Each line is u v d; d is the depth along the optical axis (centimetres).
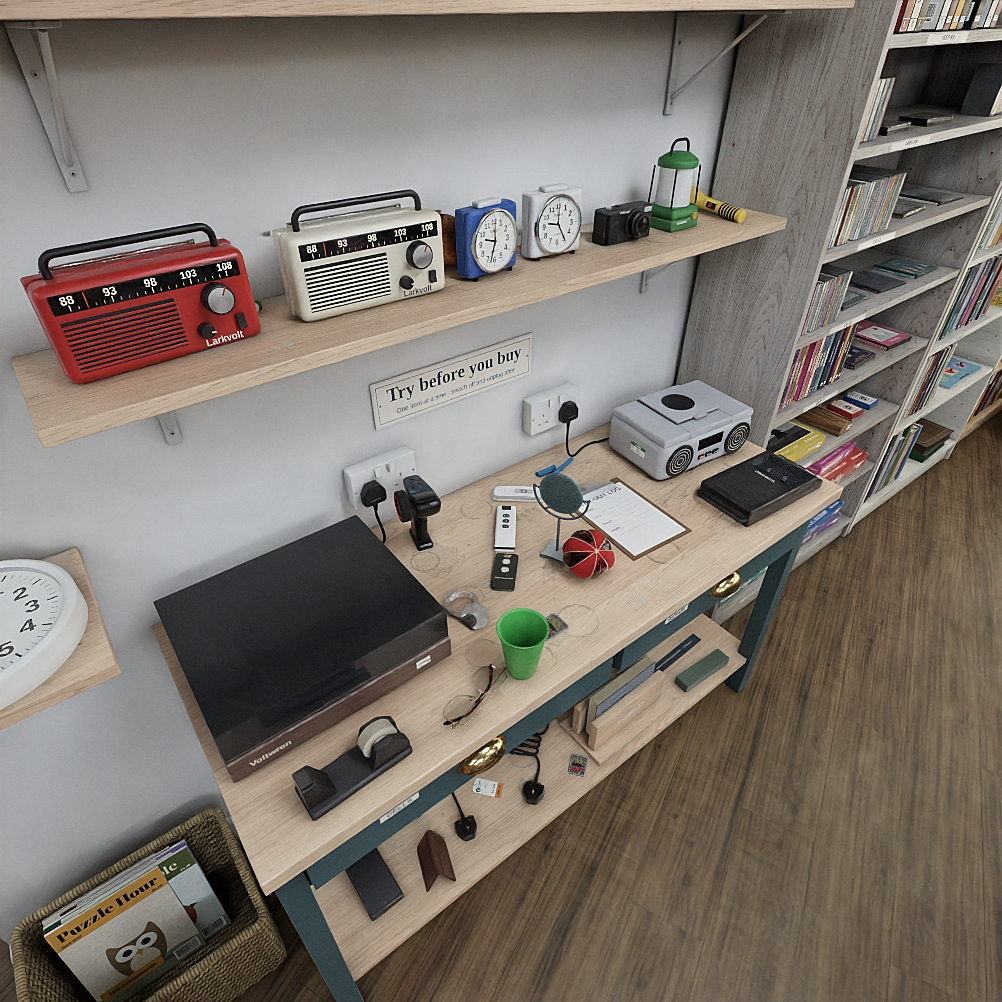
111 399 72.7
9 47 68.6
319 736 96.9
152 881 130.9
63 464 92.6
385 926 132.4
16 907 128.2
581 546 118.1
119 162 79.3
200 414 101.4
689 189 122.6
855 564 239.9
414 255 91.7
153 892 131.7
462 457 142.8
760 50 127.3
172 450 101.5
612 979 137.8
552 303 136.4
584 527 135.5
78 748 118.5
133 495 101.2
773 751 179.8
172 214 85.5
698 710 190.6
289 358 80.9
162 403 73.6
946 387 251.3
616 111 121.8
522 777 157.9
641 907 148.8
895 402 216.5
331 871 95.0
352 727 98.0
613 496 143.5
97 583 104.8
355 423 120.5
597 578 123.2
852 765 176.1
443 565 126.6
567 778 157.5
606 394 163.9
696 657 186.6
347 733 97.2
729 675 183.2
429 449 135.5
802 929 144.9
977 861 155.9
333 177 95.9
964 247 184.4
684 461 146.4
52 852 126.9
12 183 74.2
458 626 114.0
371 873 137.1
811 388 171.1
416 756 94.0
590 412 163.5
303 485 120.2
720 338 160.7
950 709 189.8
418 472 136.8
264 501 116.7
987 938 143.0
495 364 134.4
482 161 109.7
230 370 78.3
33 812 119.4
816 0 103.5
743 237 126.5
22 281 70.4
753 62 129.2
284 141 89.4
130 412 71.9
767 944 142.6
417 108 98.4
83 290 70.5
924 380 224.6
